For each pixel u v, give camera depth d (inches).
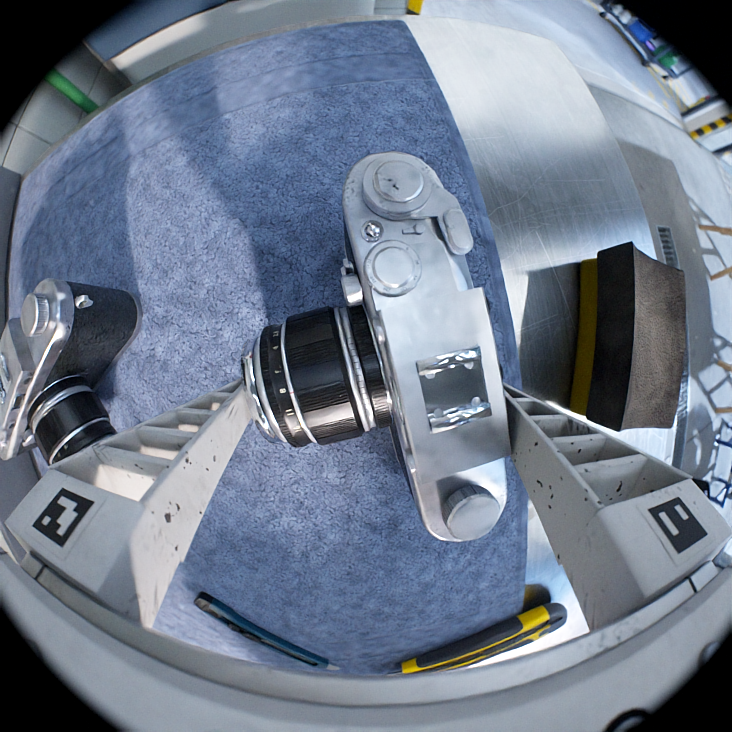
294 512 6.42
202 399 3.49
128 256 5.48
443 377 3.23
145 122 4.98
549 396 6.77
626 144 40.60
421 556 6.80
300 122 5.47
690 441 50.32
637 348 4.68
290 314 5.98
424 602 7.02
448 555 6.86
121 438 2.50
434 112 5.64
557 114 5.94
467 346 3.23
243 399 3.85
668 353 4.85
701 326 46.96
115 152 5.00
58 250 5.16
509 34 5.42
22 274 5.01
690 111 34.74
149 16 5.02
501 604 7.30
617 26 33.59
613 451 2.67
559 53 5.58
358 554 6.66
